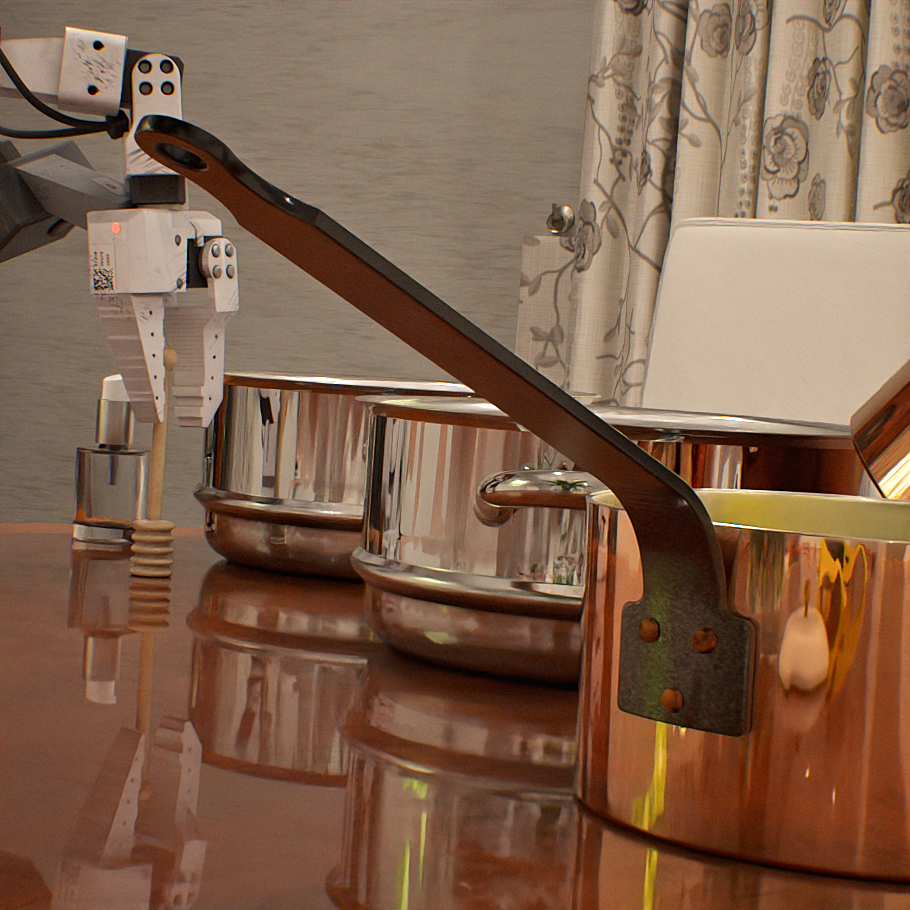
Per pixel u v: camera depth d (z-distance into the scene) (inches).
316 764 24.12
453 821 21.74
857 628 20.22
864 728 20.27
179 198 39.78
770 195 82.74
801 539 20.34
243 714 26.89
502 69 93.73
